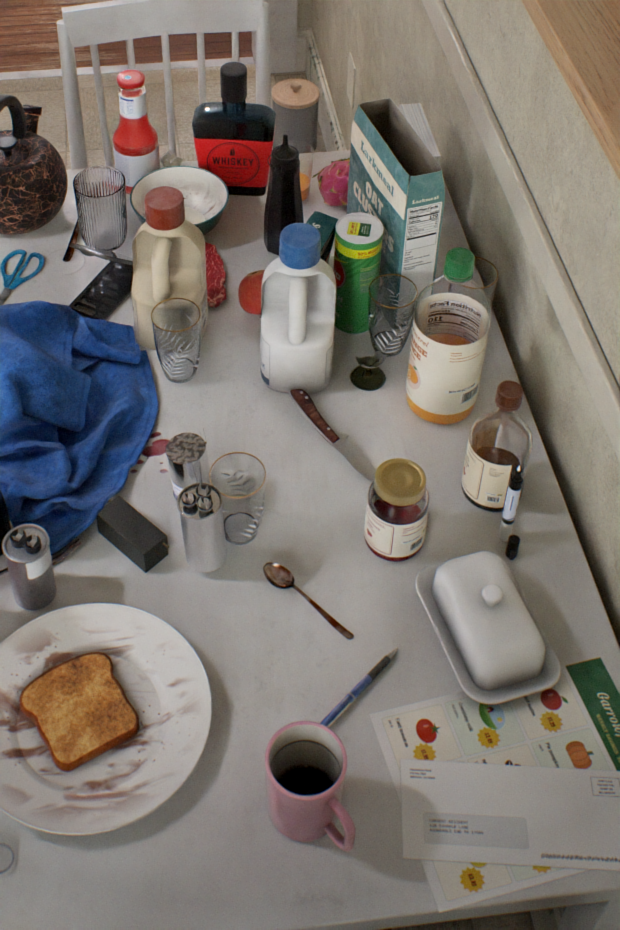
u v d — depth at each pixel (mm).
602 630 1481
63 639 1459
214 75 3739
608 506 1526
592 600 1512
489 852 1286
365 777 1348
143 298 1772
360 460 1668
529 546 1571
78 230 2022
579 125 1528
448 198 2097
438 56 2197
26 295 1921
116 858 1284
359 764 1359
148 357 1821
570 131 1561
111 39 2370
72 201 2094
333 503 1622
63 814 1301
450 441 1700
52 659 1445
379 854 1286
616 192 1426
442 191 1712
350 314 1828
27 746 1370
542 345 1736
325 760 1319
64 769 1345
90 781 1340
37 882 1266
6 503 1578
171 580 1535
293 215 1938
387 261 1815
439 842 1294
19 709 1402
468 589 1453
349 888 1261
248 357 1820
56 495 1593
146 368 1798
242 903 1250
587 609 1503
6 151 1984
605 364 1484
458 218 2061
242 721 1396
